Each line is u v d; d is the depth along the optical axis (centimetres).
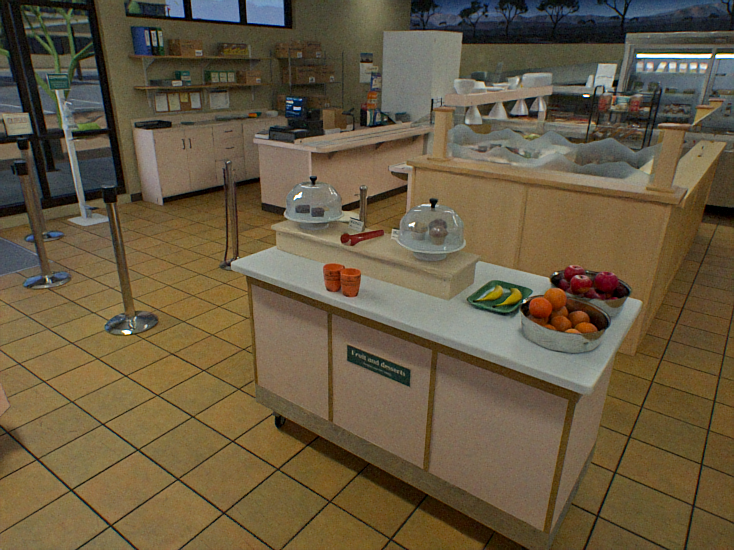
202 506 220.6
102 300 400.1
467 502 198.7
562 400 162.3
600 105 622.6
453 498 202.4
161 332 356.1
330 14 863.6
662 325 378.8
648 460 251.0
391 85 748.1
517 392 171.0
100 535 207.0
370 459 224.7
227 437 260.3
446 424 193.3
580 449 193.0
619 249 324.1
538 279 220.9
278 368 244.5
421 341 188.0
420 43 703.3
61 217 595.4
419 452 206.1
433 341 184.7
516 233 360.6
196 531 209.2
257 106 786.4
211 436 260.5
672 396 299.1
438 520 215.9
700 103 614.0
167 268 461.5
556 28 895.3
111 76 604.9
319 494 227.7
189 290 419.7
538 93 521.5
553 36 901.7
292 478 235.9
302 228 240.8
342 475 237.8
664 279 391.9
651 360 334.3
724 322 385.1
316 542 205.3
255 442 257.0
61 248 502.9
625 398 296.2
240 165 733.5
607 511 222.3
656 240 310.4
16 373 308.8
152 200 659.1
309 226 240.1
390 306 194.5
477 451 188.5
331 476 237.2
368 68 659.3
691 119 687.8
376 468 242.2
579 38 879.4
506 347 168.4
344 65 921.1
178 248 509.0
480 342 171.0
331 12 864.4
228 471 239.0
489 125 764.2
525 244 359.1
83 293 411.1
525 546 188.4
